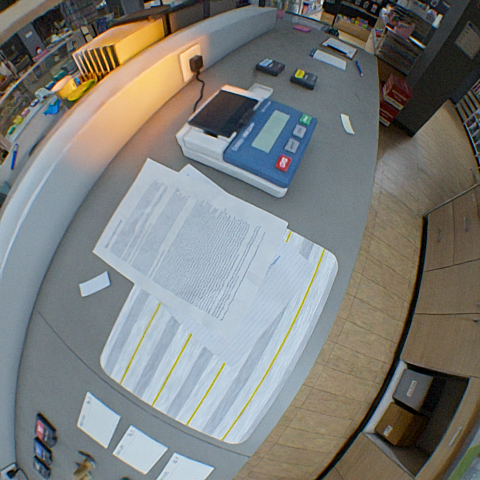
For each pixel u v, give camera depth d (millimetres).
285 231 324
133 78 286
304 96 427
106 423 224
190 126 304
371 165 373
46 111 424
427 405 626
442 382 627
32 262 253
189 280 300
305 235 326
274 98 418
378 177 1424
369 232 1289
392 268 1218
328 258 314
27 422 183
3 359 184
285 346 277
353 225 333
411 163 1509
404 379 852
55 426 201
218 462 216
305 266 309
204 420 241
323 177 358
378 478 389
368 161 376
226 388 258
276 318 289
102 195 341
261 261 310
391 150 1531
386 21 944
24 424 177
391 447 565
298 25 617
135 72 294
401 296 1162
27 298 254
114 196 341
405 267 1220
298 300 296
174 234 319
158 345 273
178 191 340
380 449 570
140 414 239
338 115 413
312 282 303
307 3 1472
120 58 333
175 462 210
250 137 298
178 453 219
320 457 833
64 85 319
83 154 283
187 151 331
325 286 302
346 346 1081
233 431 236
